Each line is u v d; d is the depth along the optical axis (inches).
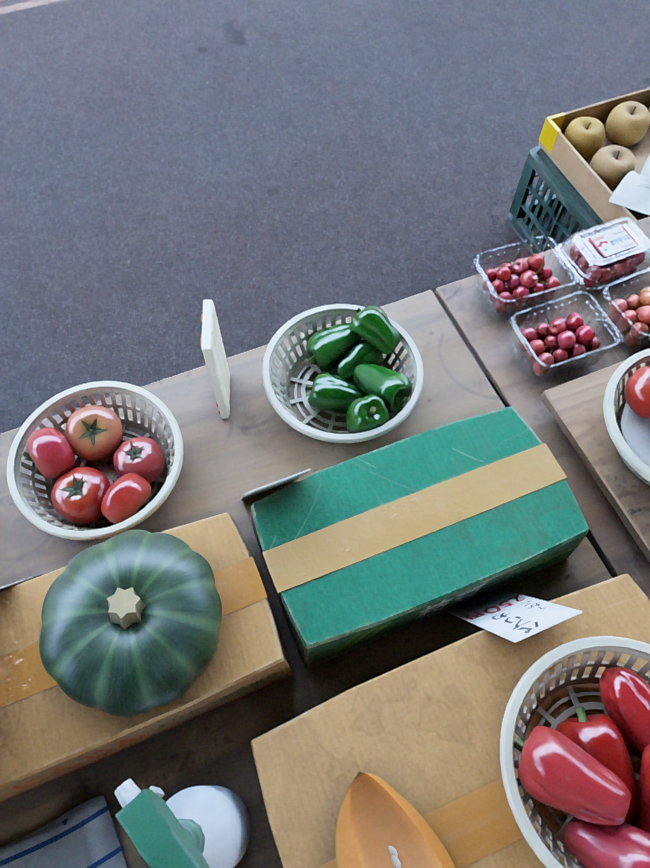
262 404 34.84
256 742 23.95
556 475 28.64
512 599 27.79
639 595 26.32
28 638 25.43
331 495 28.19
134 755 27.05
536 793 20.67
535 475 28.63
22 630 25.57
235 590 26.30
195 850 18.96
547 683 23.50
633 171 48.99
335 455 33.43
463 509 27.87
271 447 33.65
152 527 31.65
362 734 23.83
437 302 38.01
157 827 18.31
